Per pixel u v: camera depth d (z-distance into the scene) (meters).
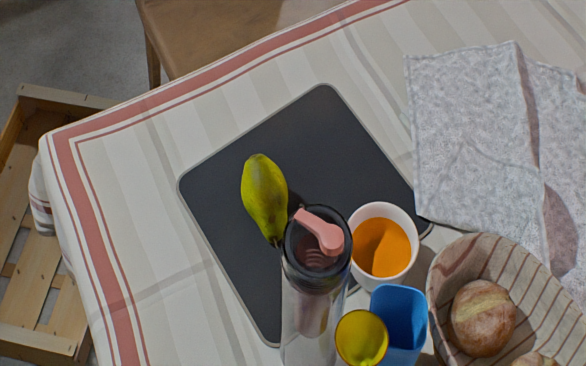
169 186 1.013
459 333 0.853
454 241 0.873
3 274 1.833
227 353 0.890
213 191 1.003
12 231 1.890
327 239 0.682
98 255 0.958
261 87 1.096
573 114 1.049
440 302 0.903
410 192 0.993
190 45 1.558
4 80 2.155
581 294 0.892
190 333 0.904
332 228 0.688
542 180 0.928
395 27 1.149
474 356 0.858
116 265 0.952
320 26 1.148
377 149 1.030
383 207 0.920
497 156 1.005
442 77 1.071
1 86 2.144
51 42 2.225
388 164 1.017
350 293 0.922
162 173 1.024
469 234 0.877
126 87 2.128
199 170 1.021
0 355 1.726
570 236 0.950
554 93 1.069
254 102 1.082
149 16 1.610
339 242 0.681
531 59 1.101
